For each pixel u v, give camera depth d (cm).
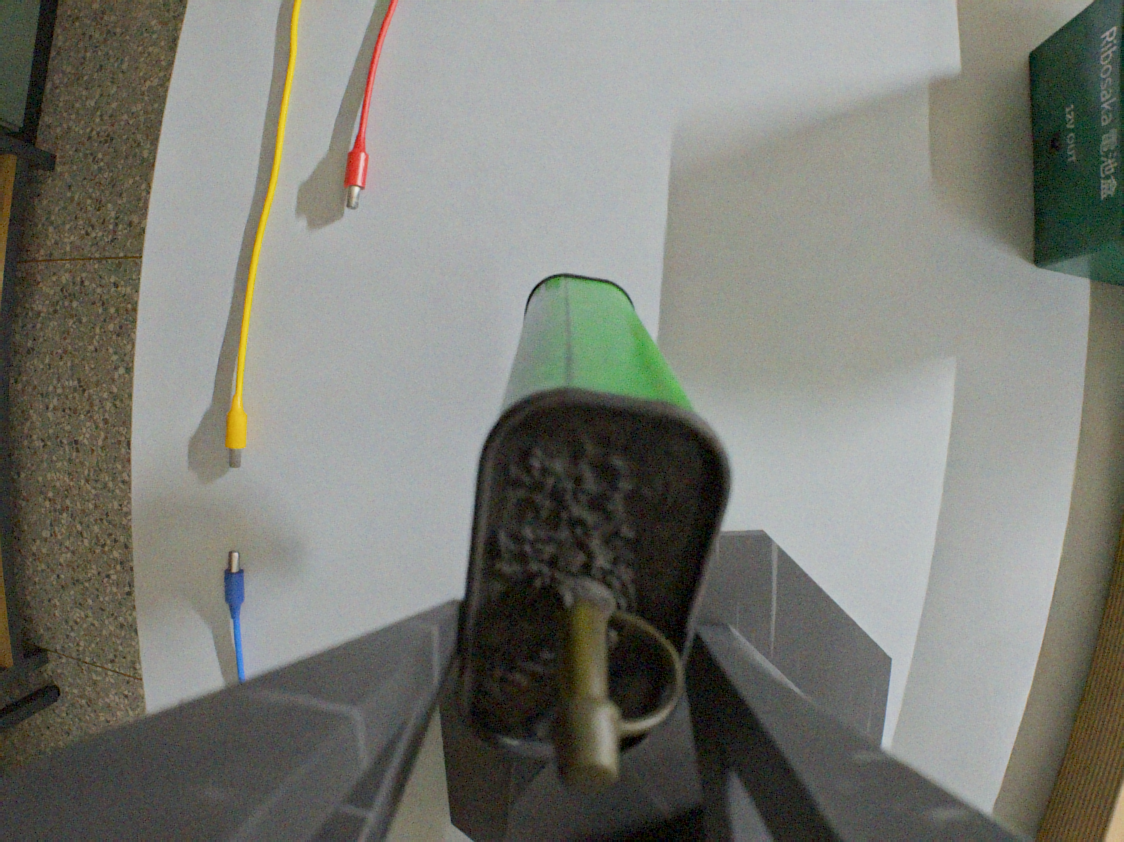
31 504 114.8
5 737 121.6
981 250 24.2
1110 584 24.5
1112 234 18.6
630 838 18.8
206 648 28.4
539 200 25.5
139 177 107.0
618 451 8.5
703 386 25.6
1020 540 25.0
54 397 112.2
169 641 28.6
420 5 25.2
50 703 114.5
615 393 8.1
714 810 7.5
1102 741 23.1
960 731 25.9
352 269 26.3
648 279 25.4
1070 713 25.3
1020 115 23.4
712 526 8.8
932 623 25.6
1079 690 25.2
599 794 18.7
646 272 25.4
